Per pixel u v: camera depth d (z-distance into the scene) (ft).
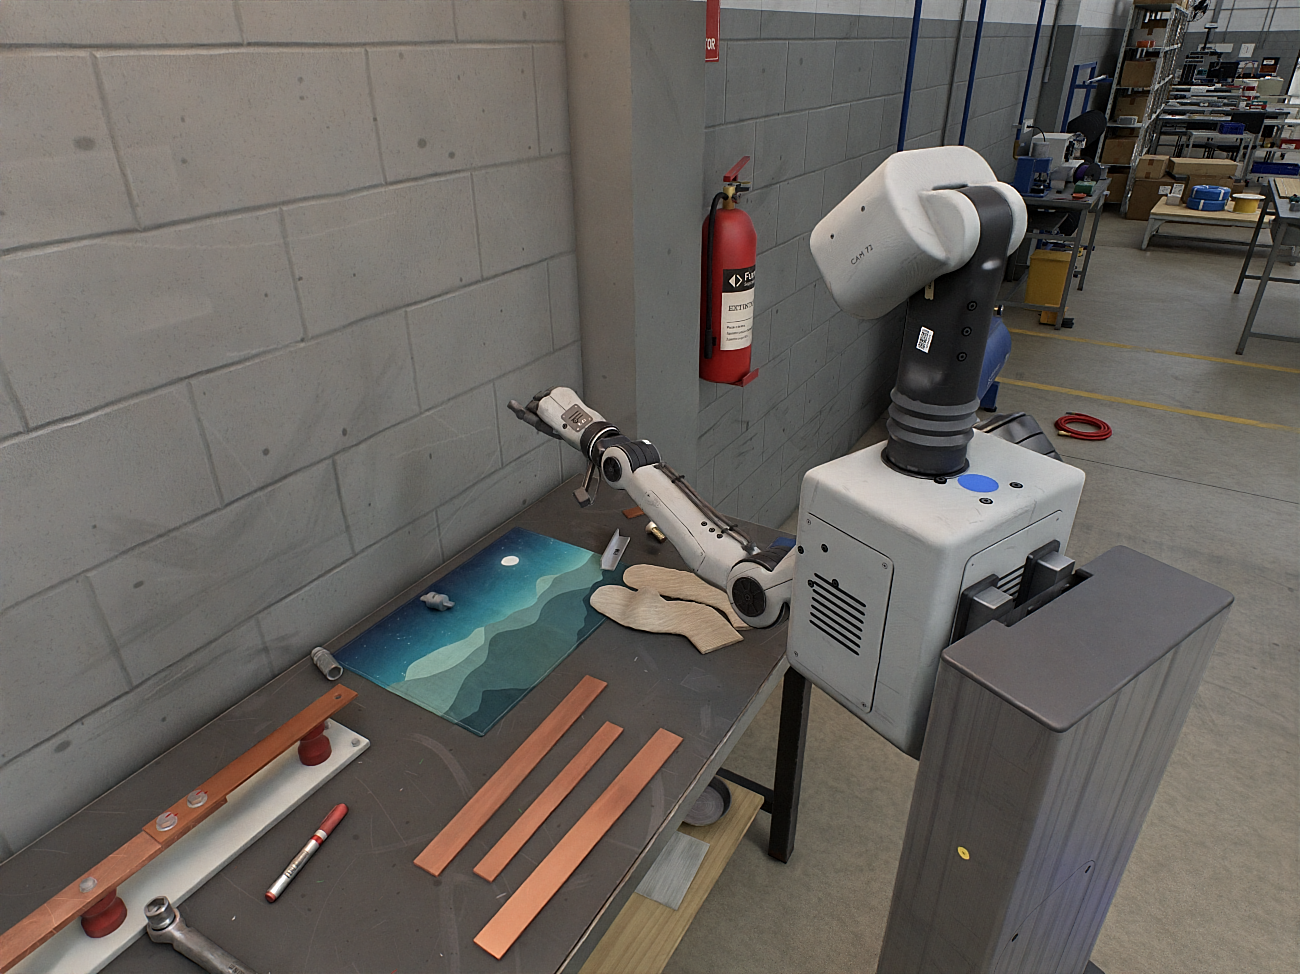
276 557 4.328
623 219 5.575
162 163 3.376
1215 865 6.622
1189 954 5.984
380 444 4.755
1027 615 2.034
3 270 3.000
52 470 3.303
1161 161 28.979
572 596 5.067
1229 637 9.122
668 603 4.946
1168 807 7.125
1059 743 1.647
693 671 4.457
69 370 3.267
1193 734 7.865
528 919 3.189
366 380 4.554
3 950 2.866
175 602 3.898
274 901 3.287
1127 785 2.094
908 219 1.807
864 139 10.448
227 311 3.769
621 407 6.262
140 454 3.588
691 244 6.297
